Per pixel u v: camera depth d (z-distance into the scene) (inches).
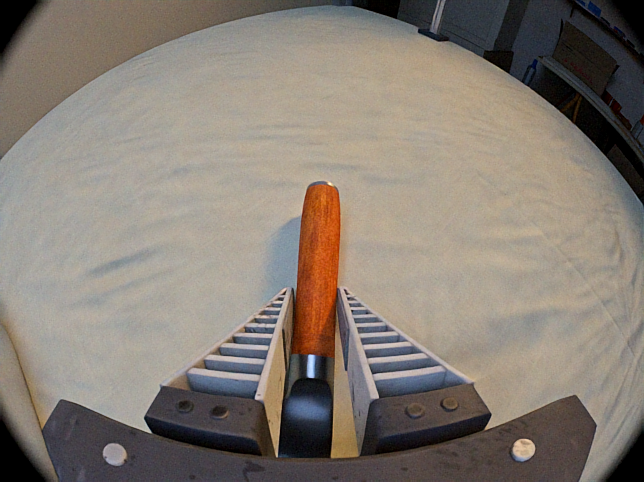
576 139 13.51
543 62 33.73
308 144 8.90
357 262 6.74
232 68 12.09
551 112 15.04
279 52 13.47
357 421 2.85
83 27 8.87
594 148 13.87
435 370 2.64
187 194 7.44
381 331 3.93
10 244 5.55
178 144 8.61
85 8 7.72
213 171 7.98
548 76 51.10
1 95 5.59
